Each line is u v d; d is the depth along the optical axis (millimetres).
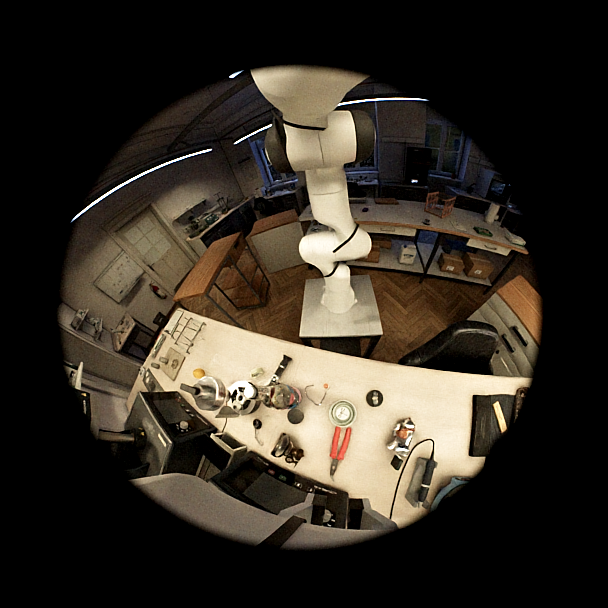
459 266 1274
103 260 1350
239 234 1596
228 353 704
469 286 1416
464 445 230
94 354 854
